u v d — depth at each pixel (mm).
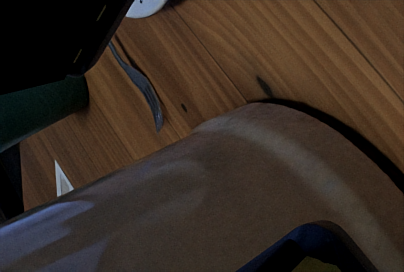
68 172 747
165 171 299
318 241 71
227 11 355
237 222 266
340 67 297
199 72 407
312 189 280
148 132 509
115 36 490
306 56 315
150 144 515
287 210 272
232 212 270
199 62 402
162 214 270
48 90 559
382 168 288
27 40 77
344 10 280
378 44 271
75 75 93
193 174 292
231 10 352
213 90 402
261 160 295
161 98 466
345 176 282
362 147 296
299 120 313
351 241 73
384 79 276
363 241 267
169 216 269
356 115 301
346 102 304
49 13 74
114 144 582
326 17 292
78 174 715
